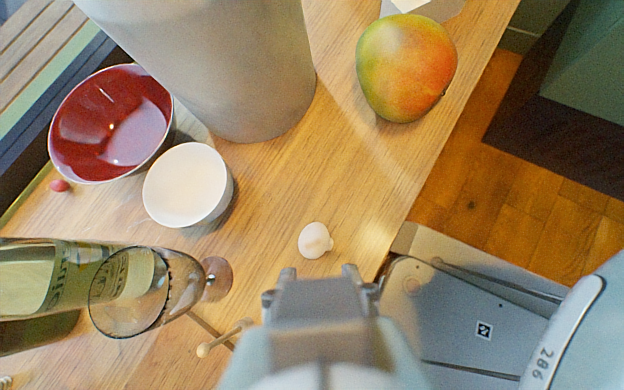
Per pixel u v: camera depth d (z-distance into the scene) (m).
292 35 0.289
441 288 0.620
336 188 0.379
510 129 0.808
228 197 0.341
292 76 0.329
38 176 0.451
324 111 0.418
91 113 0.408
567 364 0.159
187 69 0.253
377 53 0.317
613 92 0.543
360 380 0.067
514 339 0.575
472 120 0.961
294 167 0.397
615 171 0.738
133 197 0.416
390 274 0.644
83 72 0.452
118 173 0.385
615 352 0.142
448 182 0.908
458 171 0.915
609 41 0.474
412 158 0.378
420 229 0.725
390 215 0.359
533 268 0.803
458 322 0.596
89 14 0.215
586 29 0.561
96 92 0.403
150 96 0.419
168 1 0.193
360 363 0.071
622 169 0.720
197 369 0.318
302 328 0.071
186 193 0.389
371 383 0.067
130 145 0.420
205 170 0.393
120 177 0.337
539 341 0.189
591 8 0.598
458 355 0.579
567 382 0.153
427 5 0.389
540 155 0.837
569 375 0.155
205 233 0.385
